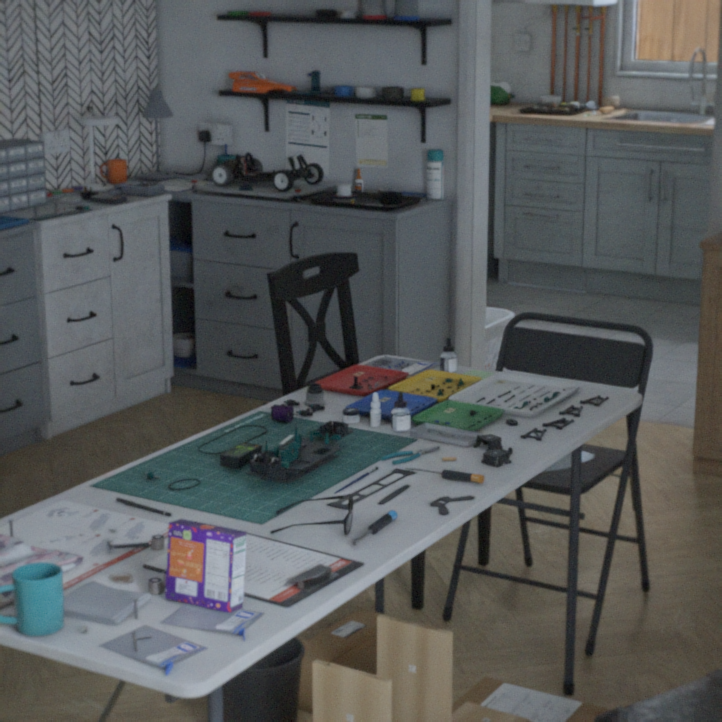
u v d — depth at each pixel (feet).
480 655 13.476
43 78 20.298
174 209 22.503
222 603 8.425
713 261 17.258
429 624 14.085
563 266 27.228
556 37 28.133
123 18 21.481
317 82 20.639
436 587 14.885
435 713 11.163
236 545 8.376
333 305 19.861
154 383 21.017
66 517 9.830
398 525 9.703
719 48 18.026
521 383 12.727
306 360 15.007
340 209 19.410
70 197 19.965
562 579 15.063
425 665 11.115
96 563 9.100
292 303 14.799
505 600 14.590
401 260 19.312
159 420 20.042
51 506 10.020
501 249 27.533
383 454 11.002
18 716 12.440
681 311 25.785
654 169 25.760
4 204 19.158
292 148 21.365
